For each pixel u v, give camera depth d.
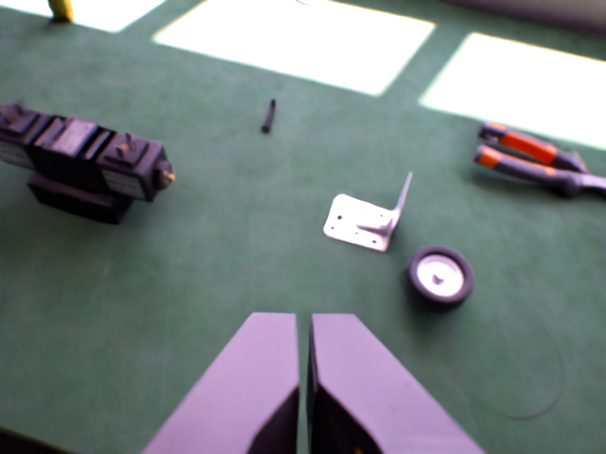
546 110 0.608
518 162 0.514
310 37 0.666
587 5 0.704
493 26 0.710
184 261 0.450
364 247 0.471
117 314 0.415
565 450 0.374
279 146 0.542
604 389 0.404
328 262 0.459
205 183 0.505
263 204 0.494
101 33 0.641
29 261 0.439
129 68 0.604
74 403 0.371
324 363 0.080
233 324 0.417
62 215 0.471
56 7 0.629
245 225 0.477
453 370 0.405
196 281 0.438
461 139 0.568
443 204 0.509
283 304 0.431
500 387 0.400
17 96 0.562
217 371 0.077
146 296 0.427
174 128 0.548
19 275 0.431
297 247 0.466
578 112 0.609
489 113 0.597
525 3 0.727
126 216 0.475
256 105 0.579
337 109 0.584
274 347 0.083
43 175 0.458
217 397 0.071
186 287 0.434
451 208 0.506
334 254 0.464
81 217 0.471
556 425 0.385
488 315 0.437
